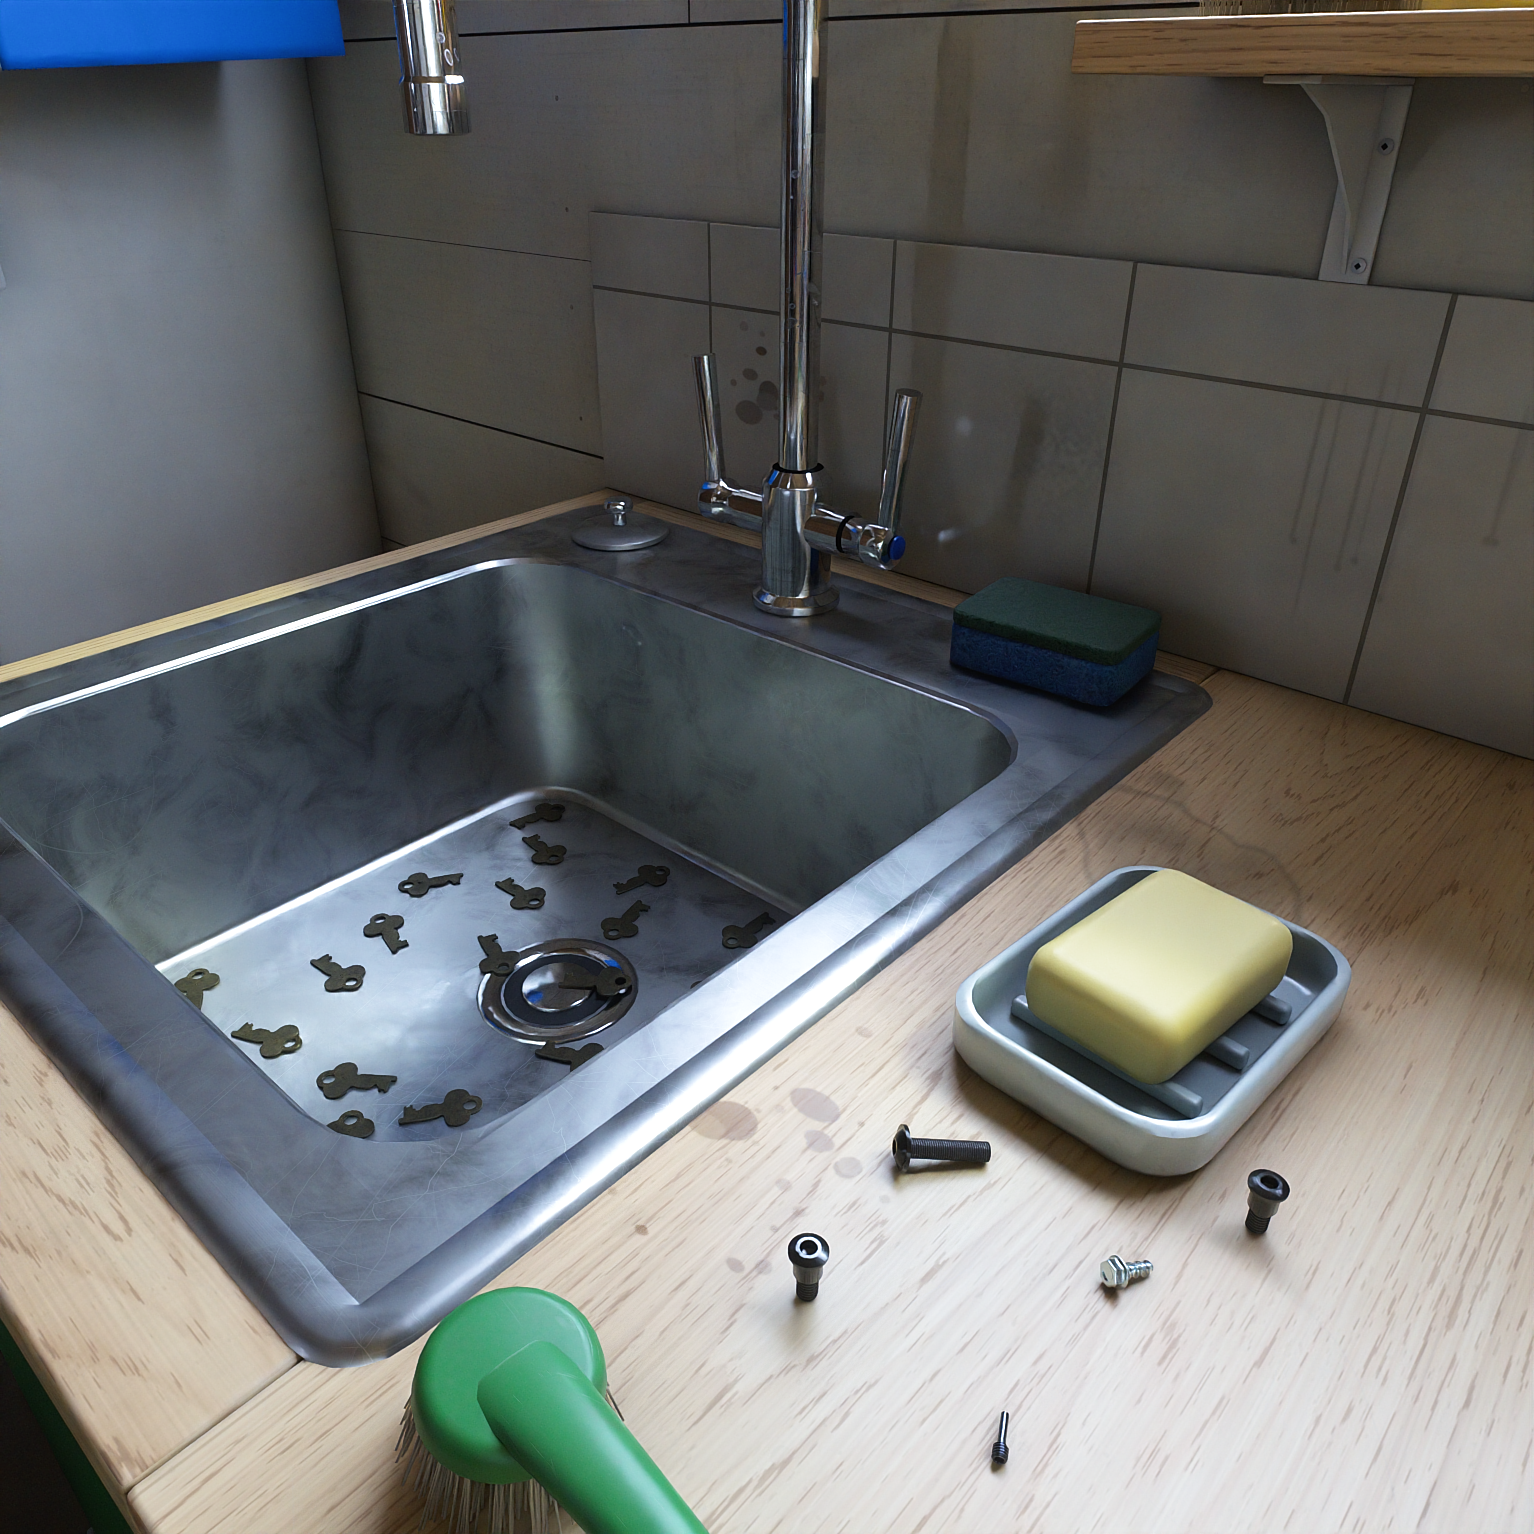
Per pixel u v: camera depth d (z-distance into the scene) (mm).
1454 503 544
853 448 764
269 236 1036
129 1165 352
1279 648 625
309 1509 266
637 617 760
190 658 662
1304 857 492
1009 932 449
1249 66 425
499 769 845
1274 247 561
